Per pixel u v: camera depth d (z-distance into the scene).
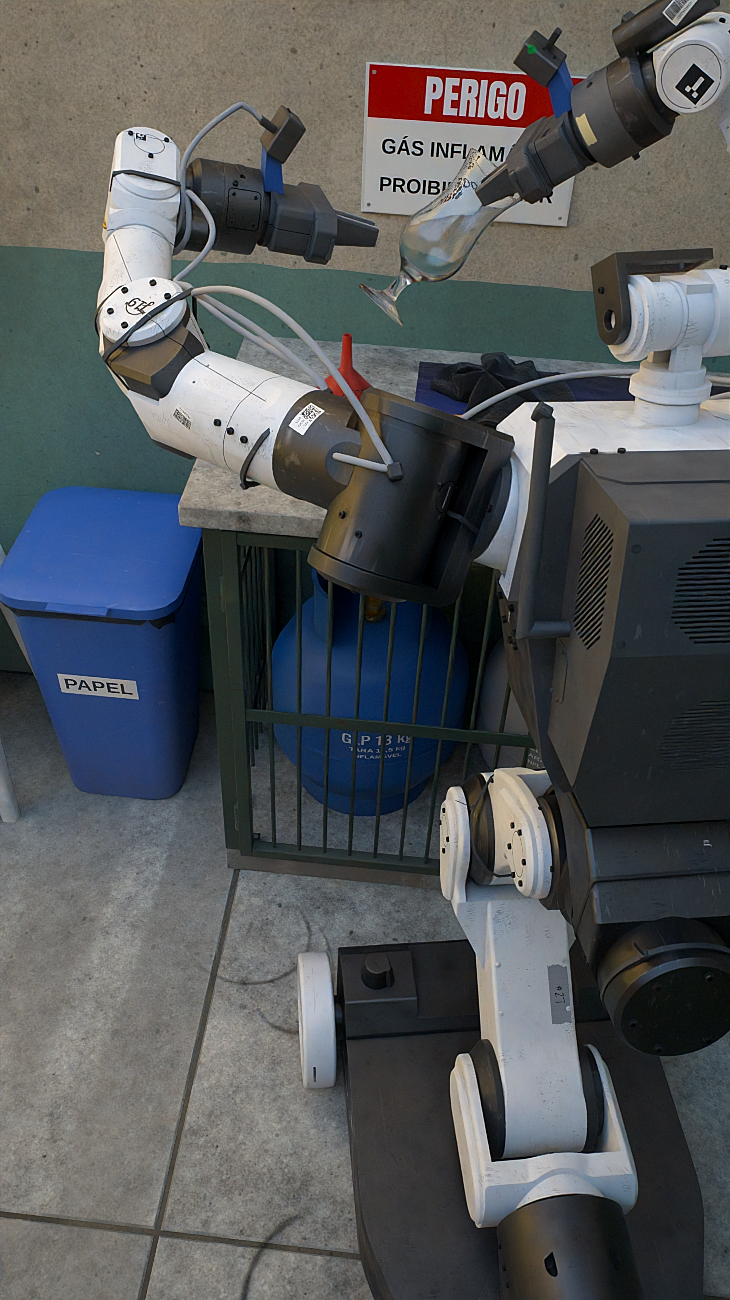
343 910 1.941
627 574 0.703
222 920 1.917
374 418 0.813
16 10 1.498
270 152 1.109
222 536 1.460
